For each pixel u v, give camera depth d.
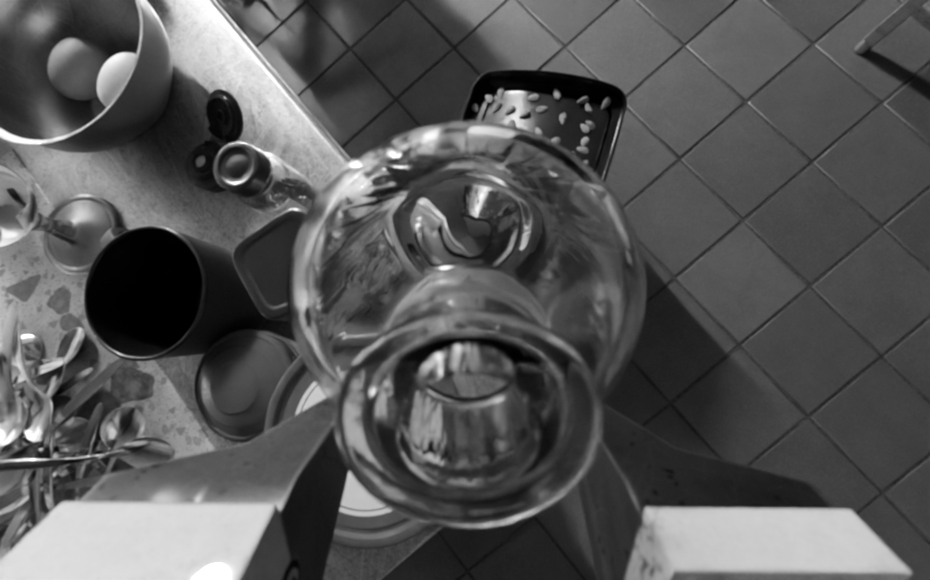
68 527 0.066
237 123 0.343
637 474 0.082
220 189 0.368
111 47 0.393
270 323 0.355
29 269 0.388
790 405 1.092
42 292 0.384
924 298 1.075
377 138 1.311
